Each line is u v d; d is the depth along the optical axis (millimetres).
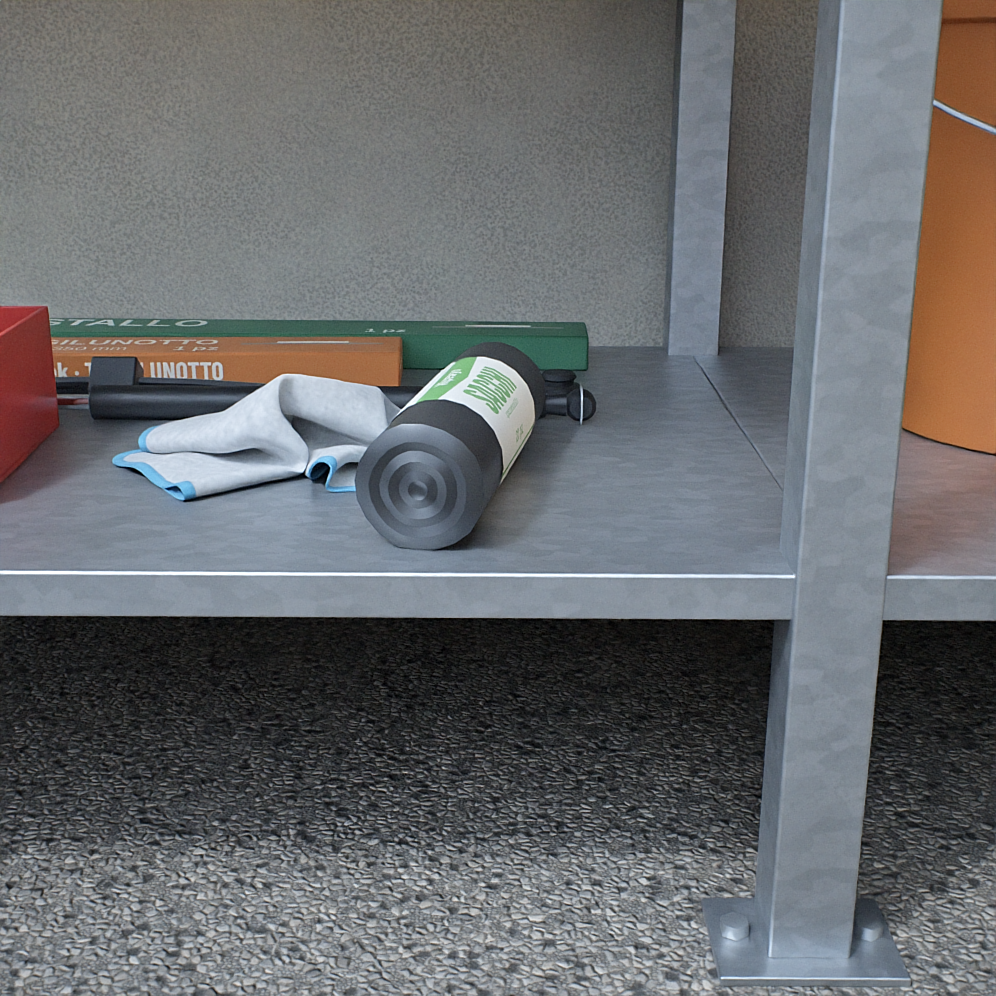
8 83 1040
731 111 993
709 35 977
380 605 600
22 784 812
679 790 808
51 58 1034
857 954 652
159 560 609
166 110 1046
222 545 628
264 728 882
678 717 899
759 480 731
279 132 1050
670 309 1037
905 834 763
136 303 1091
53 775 822
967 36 711
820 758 616
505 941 668
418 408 635
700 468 752
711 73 984
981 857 741
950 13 709
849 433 570
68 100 1044
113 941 667
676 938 671
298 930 676
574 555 618
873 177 538
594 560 611
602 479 731
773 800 637
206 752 851
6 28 1028
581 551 623
